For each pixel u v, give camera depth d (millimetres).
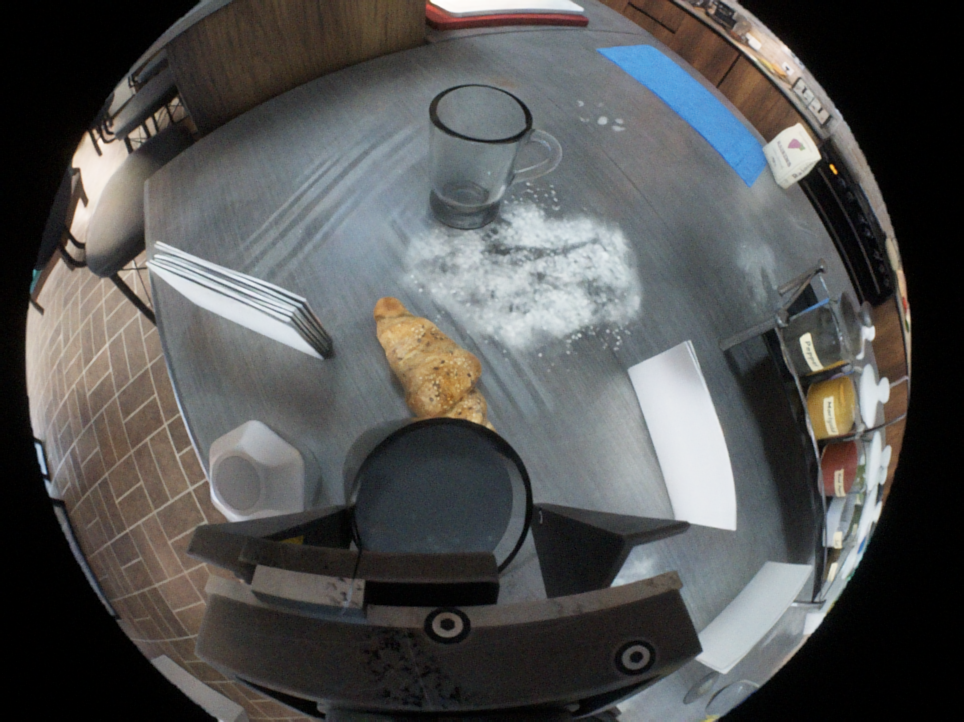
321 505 285
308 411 303
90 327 1097
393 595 62
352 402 310
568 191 390
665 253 387
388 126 388
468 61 441
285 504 213
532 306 349
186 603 899
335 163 367
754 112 1236
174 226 328
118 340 1117
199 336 305
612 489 316
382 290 337
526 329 343
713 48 1141
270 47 314
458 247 356
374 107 395
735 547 312
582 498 311
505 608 59
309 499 239
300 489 227
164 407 1097
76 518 813
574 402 332
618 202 396
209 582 54
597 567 84
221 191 345
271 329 267
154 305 304
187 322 306
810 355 258
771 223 445
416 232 355
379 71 418
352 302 331
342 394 311
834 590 238
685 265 387
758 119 1243
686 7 1010
